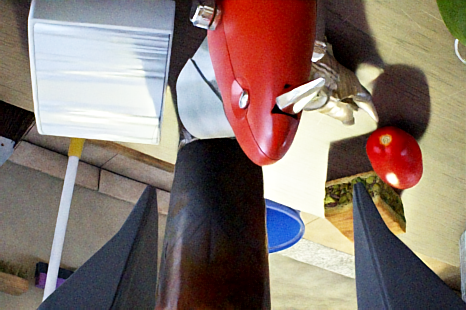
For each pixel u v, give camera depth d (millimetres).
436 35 604
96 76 599
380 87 658
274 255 2887
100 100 623
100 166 2449
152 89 610
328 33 608
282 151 424
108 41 571
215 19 462
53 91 615
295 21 439
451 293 241
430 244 879
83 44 573
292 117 425
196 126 504
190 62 508
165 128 716
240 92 444
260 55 434
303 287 3104
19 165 2310
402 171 687
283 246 2191
